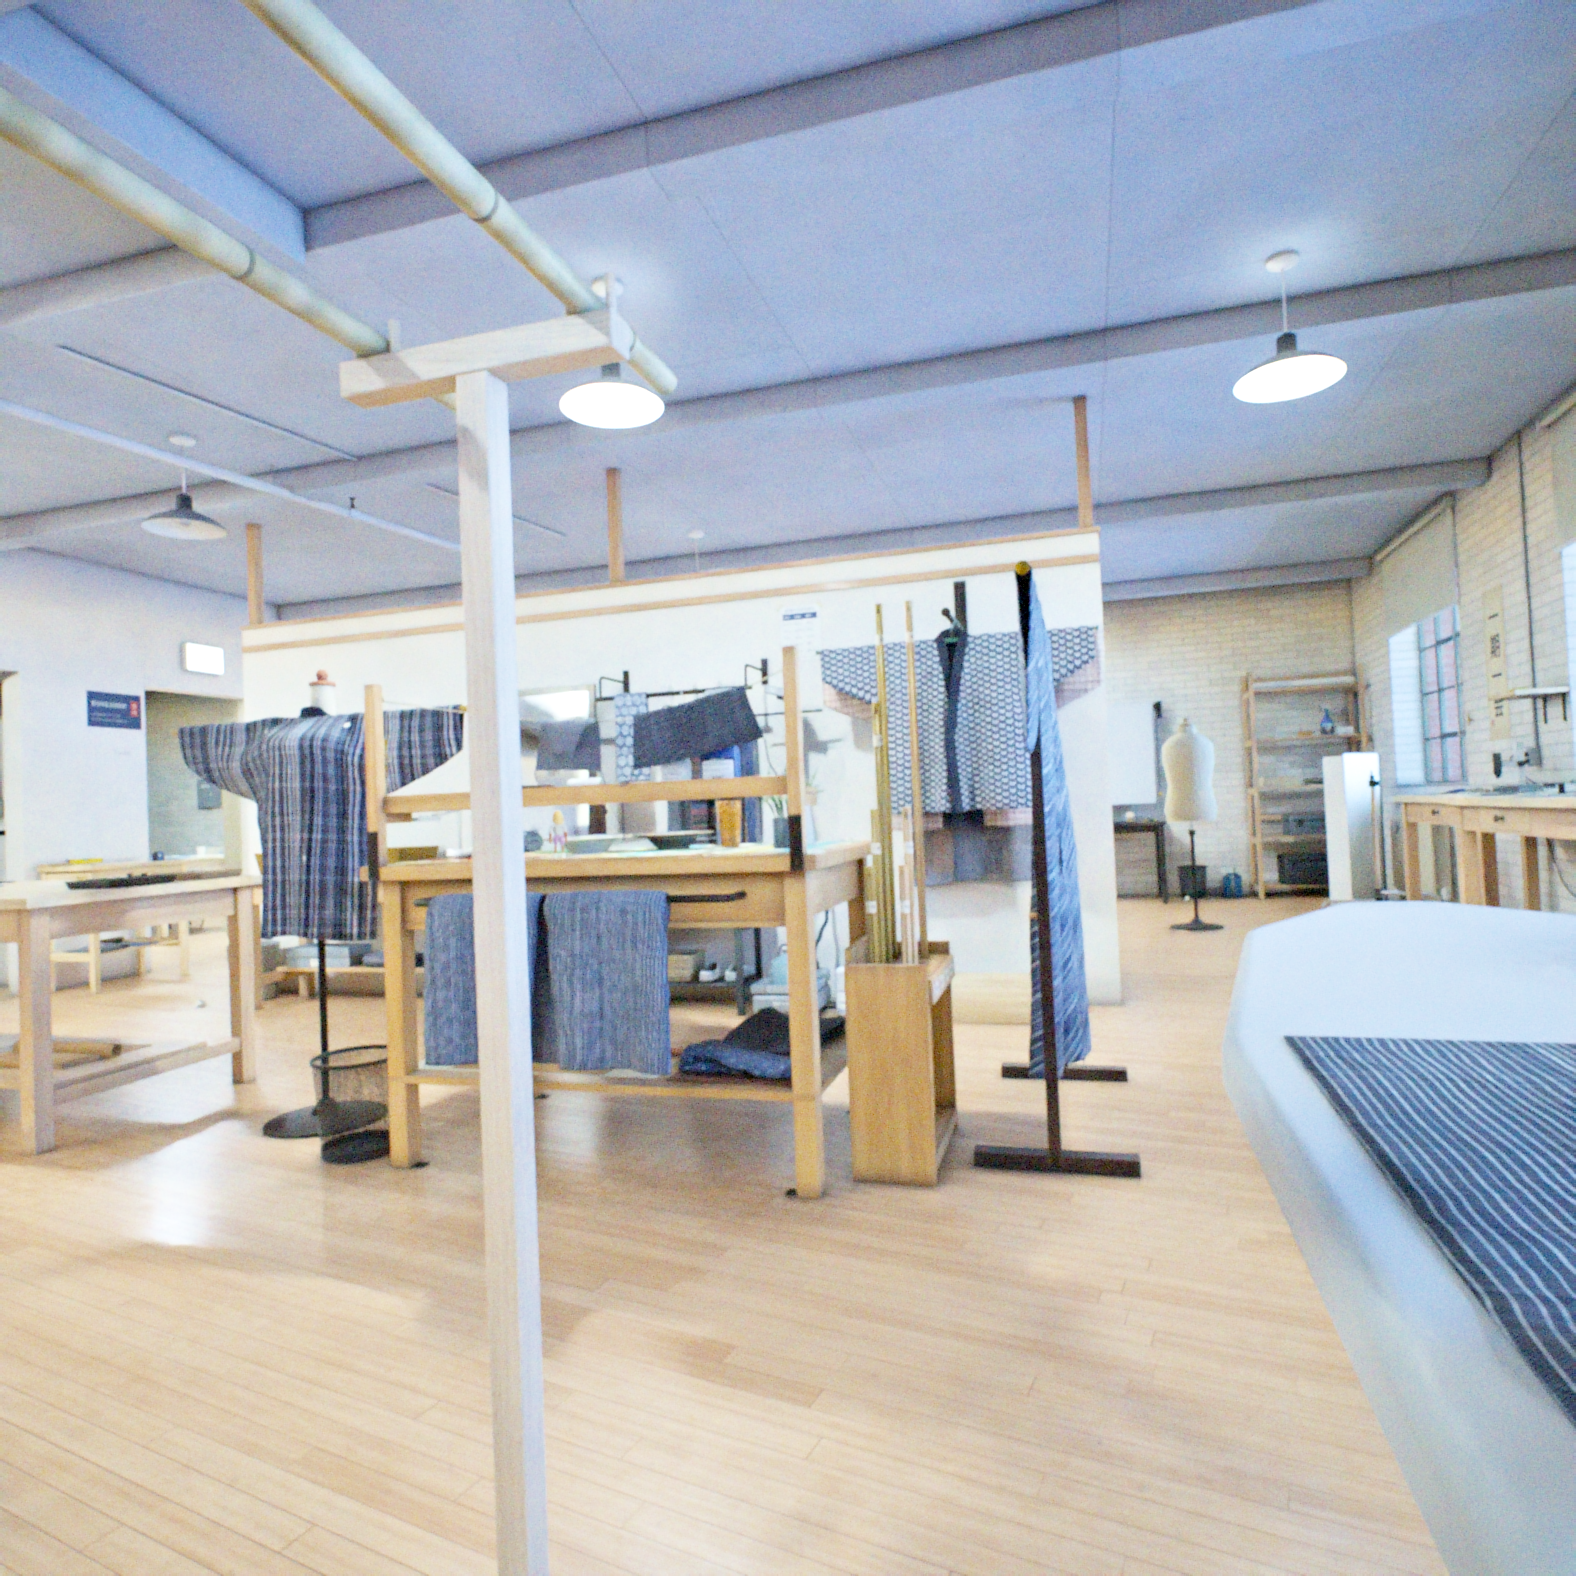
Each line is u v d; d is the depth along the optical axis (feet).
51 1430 5.312
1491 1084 1.042
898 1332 5.934
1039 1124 9.598
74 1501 4.736
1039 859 8.457
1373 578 26.600
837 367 13.817
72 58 7.556
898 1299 6.329
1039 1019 8.861
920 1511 4.429
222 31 7.566
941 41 7.970
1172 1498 4.443
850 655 14.612
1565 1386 0.521
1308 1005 1.467
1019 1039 13.011
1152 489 19.992
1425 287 11.961
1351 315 12.188
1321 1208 0.777
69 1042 11.481
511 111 8.552
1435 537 21.754
